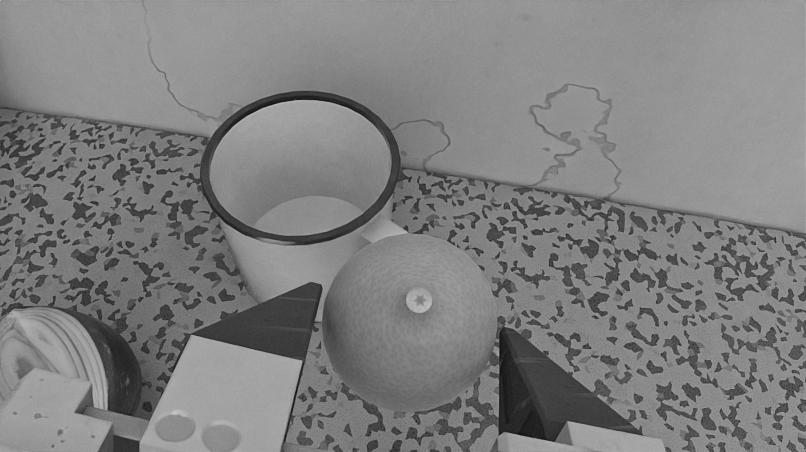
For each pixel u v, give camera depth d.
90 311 0.308
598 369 0.305
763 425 0.291
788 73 0.275
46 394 0.113
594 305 0.325
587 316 0.321
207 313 0.311
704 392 0.300
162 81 0.349
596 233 0.351
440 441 0.281
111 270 0.322
